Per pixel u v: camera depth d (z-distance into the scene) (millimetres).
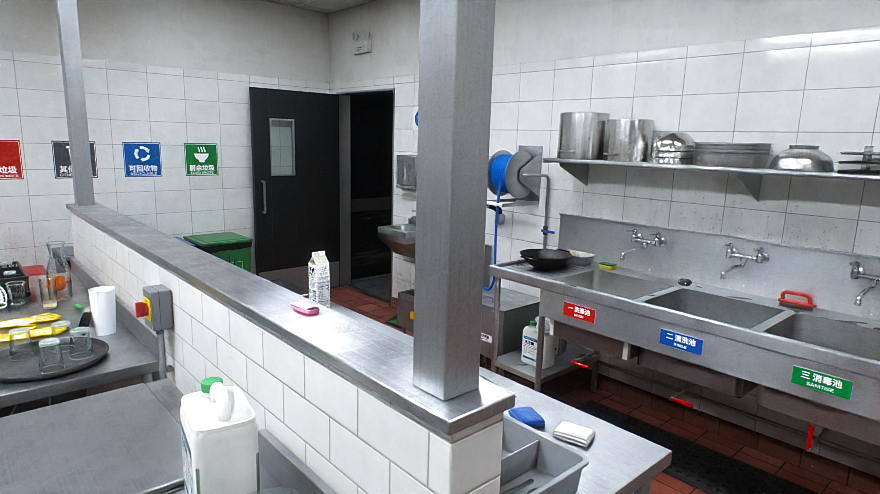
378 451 994
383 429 974
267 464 1320
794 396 2352
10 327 2212
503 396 901
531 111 4018
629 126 3154
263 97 5295
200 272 1644
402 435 933
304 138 5645
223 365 1535
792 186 2847
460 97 797
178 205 5154
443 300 850
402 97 5085
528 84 4014
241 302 1363
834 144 2698
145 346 2061
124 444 1402
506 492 1241
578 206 3807
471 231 855
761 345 2341
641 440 1503
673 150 2988
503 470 1273
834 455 2835
